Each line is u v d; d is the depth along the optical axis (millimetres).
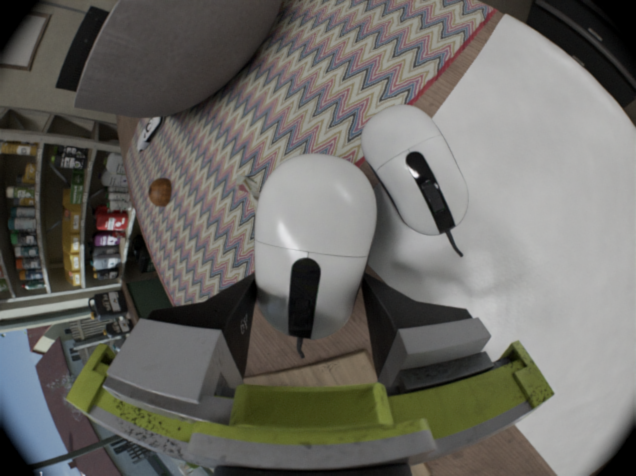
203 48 156
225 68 206
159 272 381
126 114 200
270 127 236
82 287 1054
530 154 122
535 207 124
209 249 292
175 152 340
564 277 110
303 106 216
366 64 181
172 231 345
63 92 496
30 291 713
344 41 189
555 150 109
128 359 51
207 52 164
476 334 66
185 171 321
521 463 100
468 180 150
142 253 1485
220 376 64
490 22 114
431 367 66
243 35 175
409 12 152
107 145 731
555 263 115
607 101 61
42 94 387
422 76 158
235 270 268
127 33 92
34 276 659
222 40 162
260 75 244
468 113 144
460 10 125
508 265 137
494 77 127
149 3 81
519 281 132
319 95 206
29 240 562
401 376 65
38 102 391
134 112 197
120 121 608
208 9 121
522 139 124
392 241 182
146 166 412
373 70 179
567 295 108
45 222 794
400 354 68
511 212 135
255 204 238
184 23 119
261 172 243
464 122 147
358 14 178
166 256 360
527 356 59
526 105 117
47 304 804
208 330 69
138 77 142
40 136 397
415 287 174
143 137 385
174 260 345
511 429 120
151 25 101
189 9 109
